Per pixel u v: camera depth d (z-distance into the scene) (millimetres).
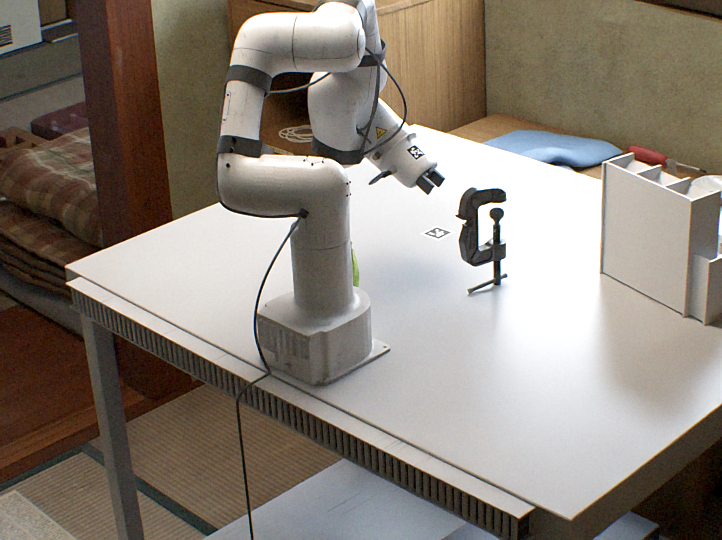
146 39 3131
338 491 2696
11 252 3948
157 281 2108
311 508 2647
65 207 3880
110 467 2328
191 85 3277
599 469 1600
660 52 2809
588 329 1910
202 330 1959
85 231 3775
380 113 2012
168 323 1989
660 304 1966
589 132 3028
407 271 2102
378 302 2014
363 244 2196
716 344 1852
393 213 2300
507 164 2475
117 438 2297
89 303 2089
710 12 2716
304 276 1802
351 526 2589
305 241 1778
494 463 1625
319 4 1833
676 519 2916
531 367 1825
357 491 2693
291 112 3372
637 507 2749
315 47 1789
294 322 1810
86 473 3185
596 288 2022
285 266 2136
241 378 1843
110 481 2348
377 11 2873
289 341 1809
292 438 3296
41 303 3875
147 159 3236
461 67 3123
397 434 1693
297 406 1770
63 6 6906
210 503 3062
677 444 1652
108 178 3258
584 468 1604
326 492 2695
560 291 2019
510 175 2428
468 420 1714
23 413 3438
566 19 2963
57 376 3605
